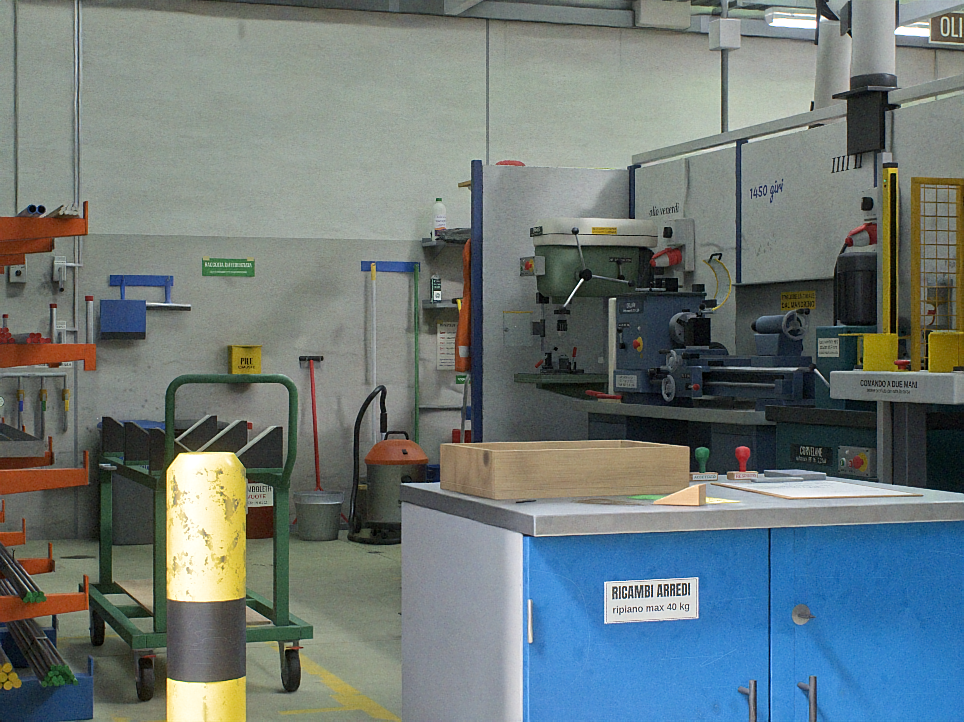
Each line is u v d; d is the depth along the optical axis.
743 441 6.130
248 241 10.088
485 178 8.133
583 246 7.811
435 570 2.914
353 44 10.292
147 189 9.896
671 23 10.818
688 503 2.631
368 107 10.323
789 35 11.182
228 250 10.050
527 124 10.655
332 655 6.029
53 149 9.724
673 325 7.054
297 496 9.666
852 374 4.715
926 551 2.750
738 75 11.129
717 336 7.549
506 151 10.611
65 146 9.745
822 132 6.740
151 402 9.906
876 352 4.713
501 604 2.623
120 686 5.474
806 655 2.680
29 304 9.683
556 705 2.544
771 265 7.111
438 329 10.466
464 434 9.657
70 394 9.758
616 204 8.353
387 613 6.993
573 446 3.050
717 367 6.684
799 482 3.061
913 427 4.546
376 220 10.341
